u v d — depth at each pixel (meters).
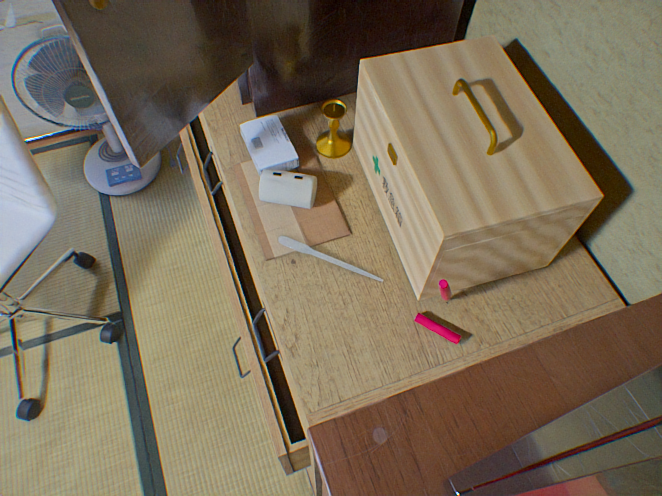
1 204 1.318
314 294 0.677
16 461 1.517
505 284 0.690
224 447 1.548
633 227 0.641
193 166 1.057
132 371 1.665
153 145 0.625
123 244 1.898
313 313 0.663
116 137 1.995
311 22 0.719
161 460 1.527
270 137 0.781
